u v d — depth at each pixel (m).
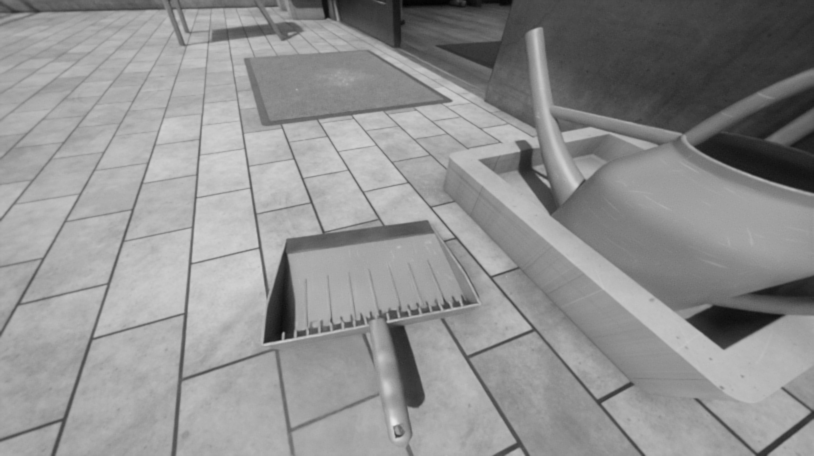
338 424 0.257
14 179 0.527
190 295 0.353
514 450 0.246
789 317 0.248
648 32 0.440
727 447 0.249
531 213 0.346
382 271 0.381
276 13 2.170
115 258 0.394
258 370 0.290
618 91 0.513
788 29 0.325
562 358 0.304
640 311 0.250
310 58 1.189
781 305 0.234
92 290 0.356
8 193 0.496
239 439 0.248
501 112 0.801
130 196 0.496
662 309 0.252
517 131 0.712
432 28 1.793
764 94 0.188
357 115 0.770
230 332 0.319
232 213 0.467
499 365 0.297
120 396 0.271
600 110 0.556
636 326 0.251
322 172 0.561
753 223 0.198
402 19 1.882
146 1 2.158
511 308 0.347
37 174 0.540
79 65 1.073
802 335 0.236
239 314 0.335
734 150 0.249
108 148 0.617
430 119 0.758
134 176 0.541
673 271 0.252
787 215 0.188
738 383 0.208
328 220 0.458
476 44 1.445
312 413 0.263
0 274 0.371
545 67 0.327
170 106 0.795
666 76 0.442
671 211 0.228
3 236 0.421
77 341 0.309
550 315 0.340
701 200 0.214
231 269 0.383
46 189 0.506
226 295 0.354
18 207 0.469
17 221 0.445
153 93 0.868
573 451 0.246
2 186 0.511
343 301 0.347
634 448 0.248
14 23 1.689
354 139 0.666
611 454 0.245
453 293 0.358
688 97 0.428
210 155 0.602
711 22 0.376
